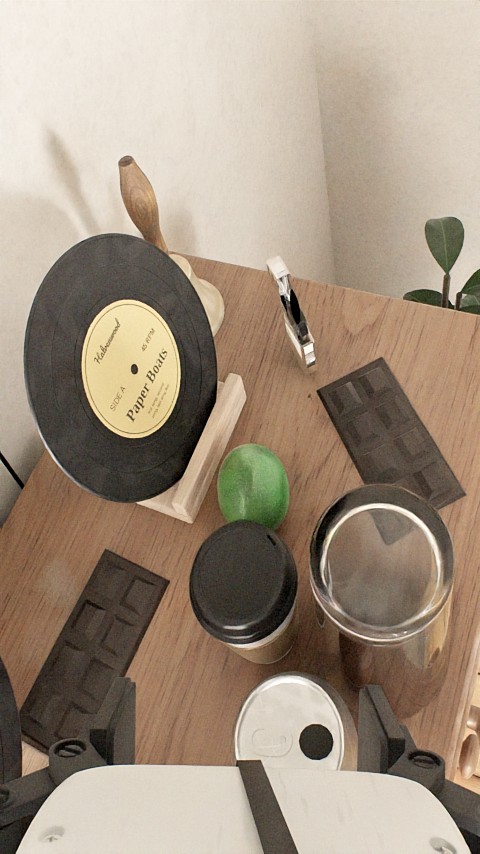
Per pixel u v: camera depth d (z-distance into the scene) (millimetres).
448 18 885
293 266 1134
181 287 505
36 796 171
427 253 1228
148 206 502
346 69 1005
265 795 143
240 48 790
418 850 131
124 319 464
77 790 150
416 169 1093
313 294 596
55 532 533
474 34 887
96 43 557
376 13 920
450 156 1048
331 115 1080
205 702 447
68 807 143
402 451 500
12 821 165
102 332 450
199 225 794
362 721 220
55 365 423
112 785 151
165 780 154
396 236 1227
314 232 1197
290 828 134
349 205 1215
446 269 804
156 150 675
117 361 460
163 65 653
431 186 1107
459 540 464
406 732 211
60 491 550
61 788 152
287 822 136
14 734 401
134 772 158
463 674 423
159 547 508
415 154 1072
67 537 528
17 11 474
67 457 430
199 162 761
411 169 1097
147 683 461
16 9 473
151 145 665
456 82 949
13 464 580
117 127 608
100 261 449
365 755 214
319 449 520
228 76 778
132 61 607
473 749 611
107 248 453
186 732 440
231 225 875
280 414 543
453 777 411
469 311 837
